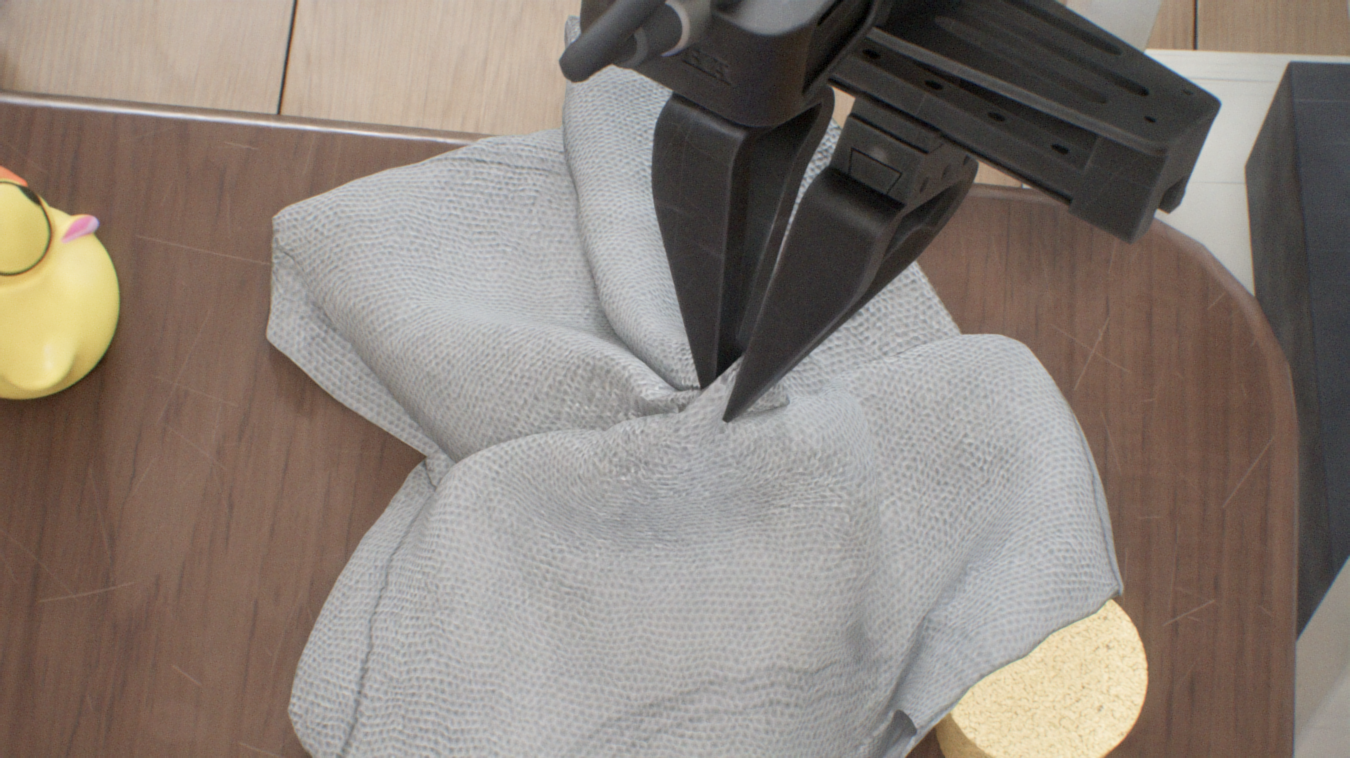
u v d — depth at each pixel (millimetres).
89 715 850
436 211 890
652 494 800
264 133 916
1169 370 902
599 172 885
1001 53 719
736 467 796
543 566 832
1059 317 907
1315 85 1516
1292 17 1821
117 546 868
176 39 1781
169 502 873
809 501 818
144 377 887
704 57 639
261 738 850
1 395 872
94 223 884
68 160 910
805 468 808
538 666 819
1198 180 1608
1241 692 868
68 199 906
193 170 911
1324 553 1437
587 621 827
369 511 875
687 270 764
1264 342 908
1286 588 881
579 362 816
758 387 775
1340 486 1440
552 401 824
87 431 880
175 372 888
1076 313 907
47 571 864
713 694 820
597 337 862
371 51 1784
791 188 778
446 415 850
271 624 862
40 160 910
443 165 898
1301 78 1517
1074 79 714
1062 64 719
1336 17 1822
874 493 825
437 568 827
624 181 882
